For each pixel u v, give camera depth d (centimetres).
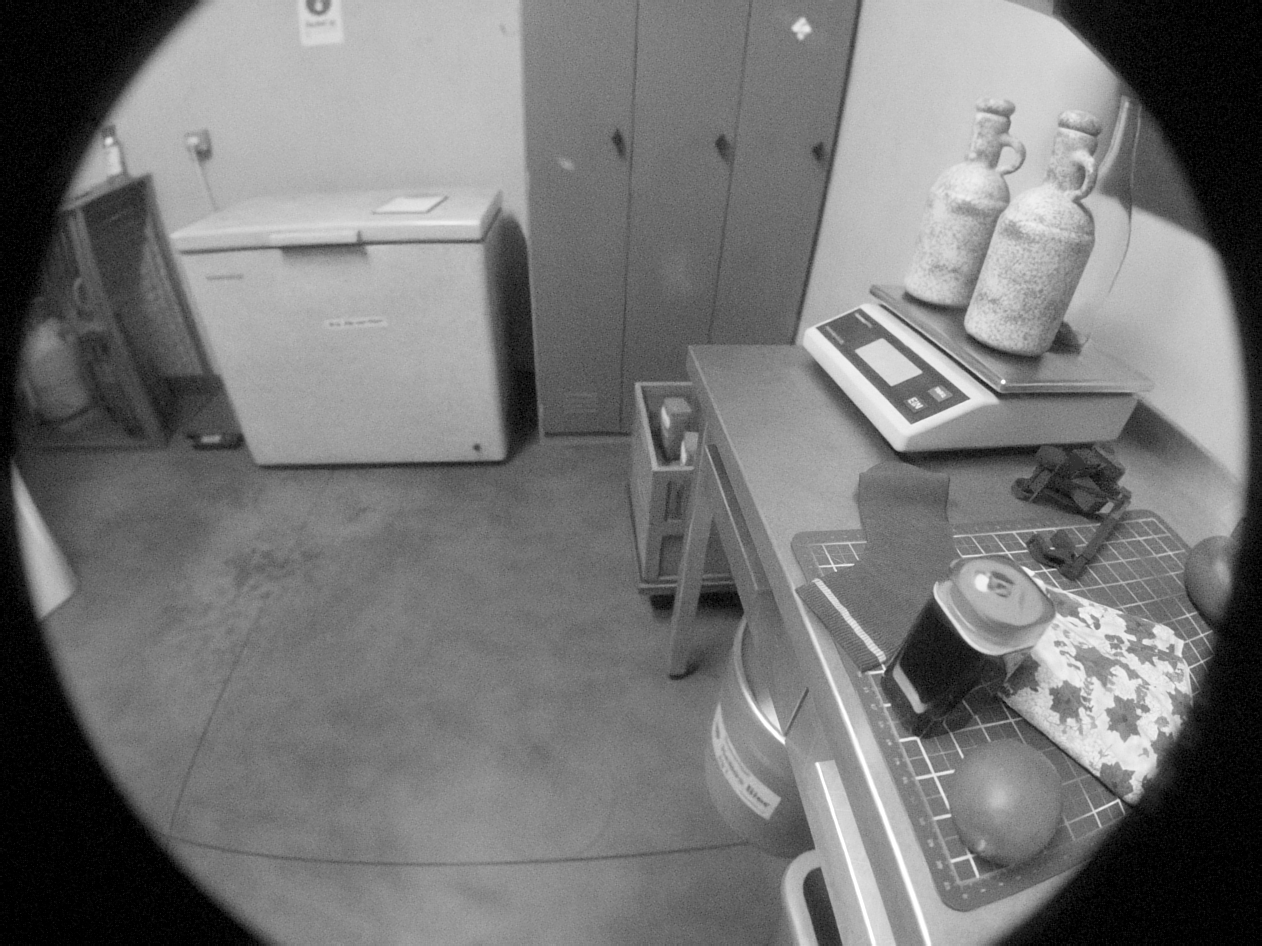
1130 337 67.6
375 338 157.7
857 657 37.4
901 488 51.7
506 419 190.1
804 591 42.5
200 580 141.6
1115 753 28.9
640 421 134.1
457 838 96.1
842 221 152.3
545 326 174.2
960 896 24.8
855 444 61.0
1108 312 71.1
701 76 136.7
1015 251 52.7
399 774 105.2
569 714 118.9
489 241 156.4
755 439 60.9
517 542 161.8
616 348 181.1
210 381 219.5
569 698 122.1
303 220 140.8
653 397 143.7
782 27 130.8
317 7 151.3
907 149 118.6
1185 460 57.4
